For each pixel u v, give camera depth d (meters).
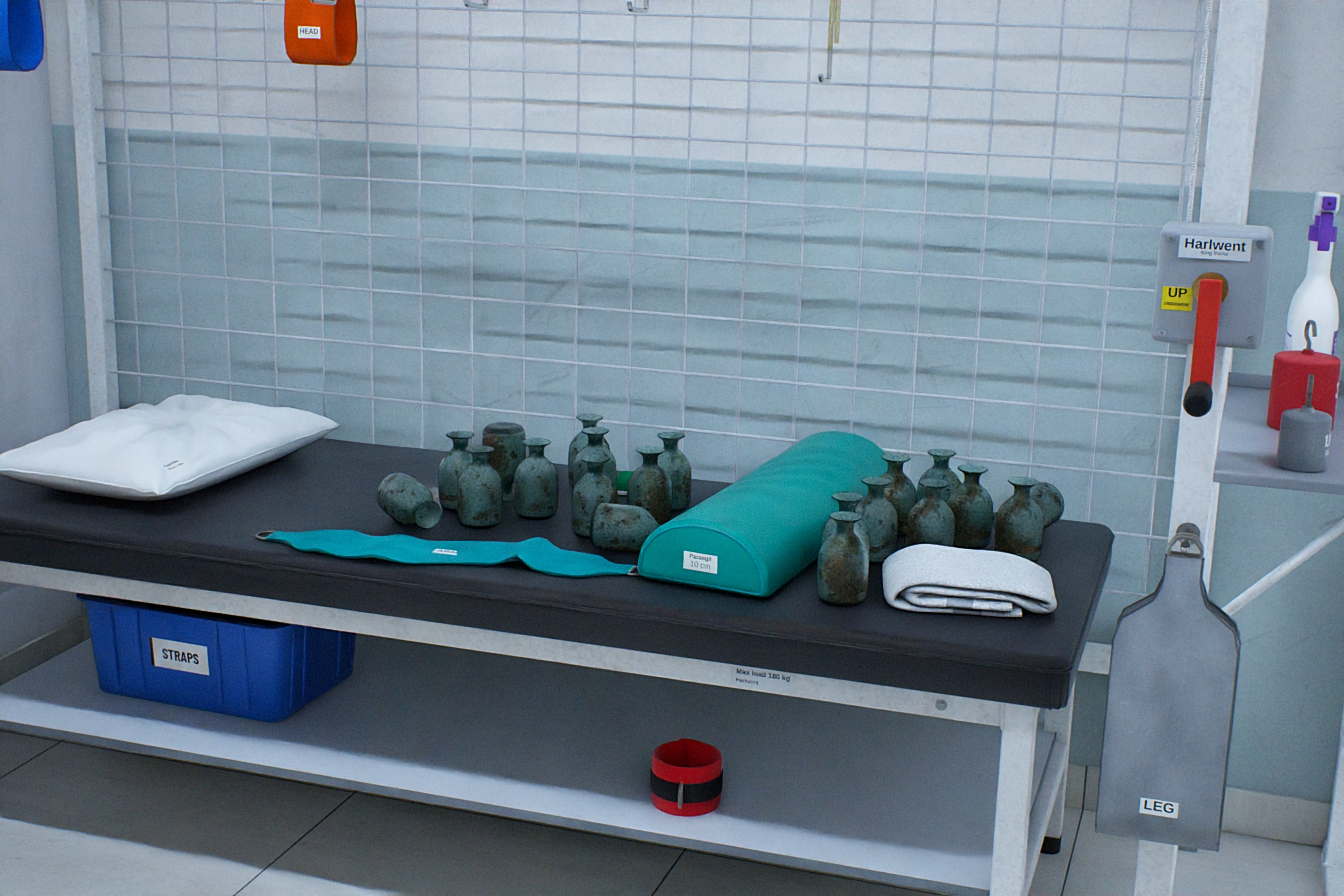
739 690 3.057
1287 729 2.996
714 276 3.130
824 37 2.975
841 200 3.029
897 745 2.849
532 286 3.243
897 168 2.987
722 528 2.456
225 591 2.638
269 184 3.291
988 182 2.883
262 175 3.364
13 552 2.743
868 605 2.447
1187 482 1.963
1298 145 2.783
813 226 3.054
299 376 3.438
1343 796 2.832
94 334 3.465
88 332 3.468
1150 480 2.973
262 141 3.347
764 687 2.422
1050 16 2.855
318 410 3.442
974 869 2.452
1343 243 2.795
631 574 2.540
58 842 2.926
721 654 2.408
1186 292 1.849
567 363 3.179
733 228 3.100
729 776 2.723
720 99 3.055
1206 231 1.832
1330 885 2.801
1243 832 3.050
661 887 2.827
